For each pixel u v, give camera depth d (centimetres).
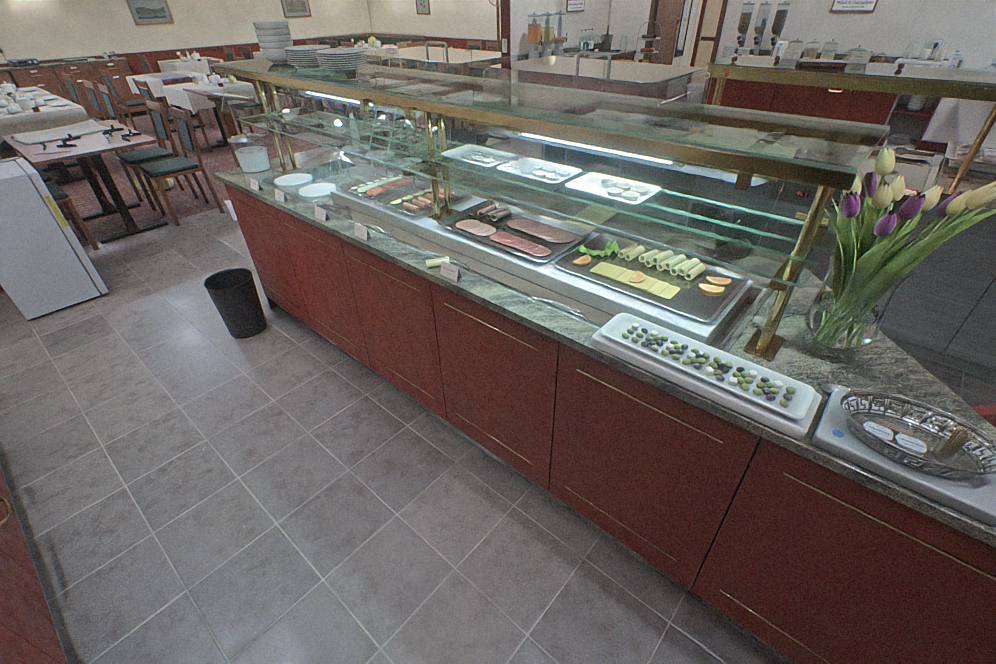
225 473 203.8
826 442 96.6
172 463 208.6
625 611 156.3
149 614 157.7
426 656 146.6
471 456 209.3
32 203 281.8
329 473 203.0
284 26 208.6
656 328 126.6
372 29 1112.7
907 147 550.7
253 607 159.0
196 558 173.2
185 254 377.1
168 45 842.6
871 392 100.5
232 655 147.6
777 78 246.9
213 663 145.9
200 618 156.5
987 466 88.5
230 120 425.9
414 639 150.5
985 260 219.8
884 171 100.9
